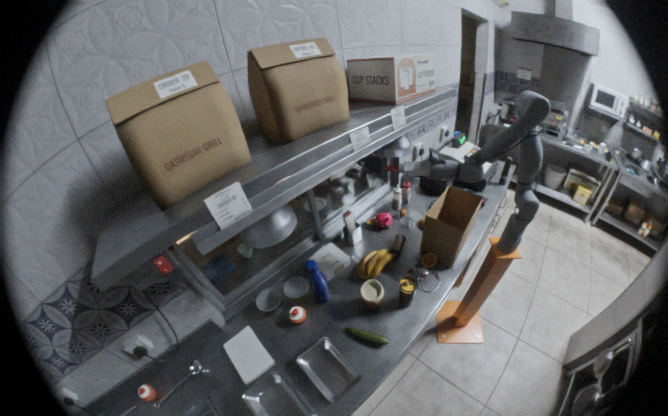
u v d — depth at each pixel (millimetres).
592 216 1970
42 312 305
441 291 878
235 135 429
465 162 758
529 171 662
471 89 2855
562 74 1769
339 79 537
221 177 443
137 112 291
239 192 402
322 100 533
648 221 1169
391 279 970
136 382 598
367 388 633
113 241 321
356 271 1034
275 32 568
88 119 333
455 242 861
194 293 725
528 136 615
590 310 1198
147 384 634
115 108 268
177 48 417
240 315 913
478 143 2729
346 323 839
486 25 1731
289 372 704
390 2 794
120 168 434
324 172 512
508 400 974
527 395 947
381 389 1253
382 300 896
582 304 1273
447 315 1578
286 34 593
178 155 358
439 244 937
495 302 1570
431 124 1496
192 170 388
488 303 1581
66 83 256
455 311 1507
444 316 1577
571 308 1294
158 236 320
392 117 637
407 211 1313
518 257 886
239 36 507
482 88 2198
